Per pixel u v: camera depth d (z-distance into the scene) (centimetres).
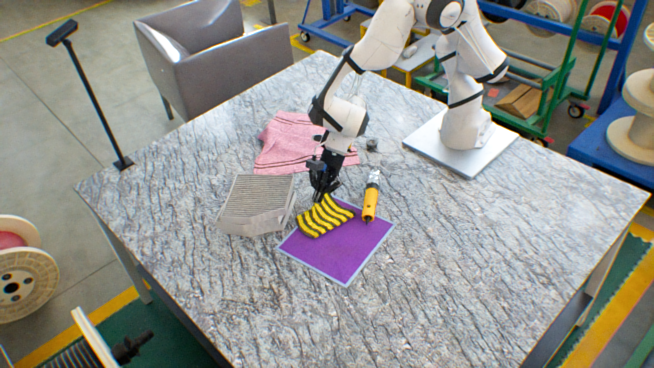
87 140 335.5
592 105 317.2
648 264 227.1
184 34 302.9
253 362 127.5
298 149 186.6
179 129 205.1
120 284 244.4
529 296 134.7
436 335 128.7
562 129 302.4
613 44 281.7
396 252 149.4
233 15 321.4
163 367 209.9
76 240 268.6
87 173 309.7
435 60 325.9
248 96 219.0
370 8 444.9
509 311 131.9
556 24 301.0
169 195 176.3
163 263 153.8
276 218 155.9
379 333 130.4
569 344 202.4
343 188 171.5
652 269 225.1
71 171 312.5
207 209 169.5
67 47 157.0
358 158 181.7
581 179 165.1
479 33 147.6
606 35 271.7
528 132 282.8
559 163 171.5
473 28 144.9
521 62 361.2
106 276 248.8
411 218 158.8
